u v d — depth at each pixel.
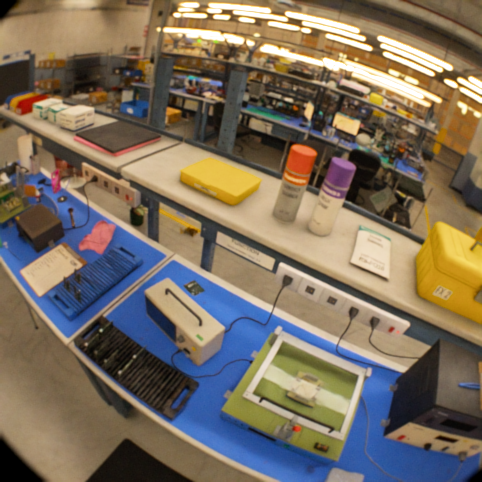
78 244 1.322
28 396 1.250
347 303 1.024
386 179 5.840
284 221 0.780
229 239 1.198
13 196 1.464
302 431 0.768
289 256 0.710
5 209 1.300
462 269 0.564
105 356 0.883
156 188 0.811
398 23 4.272
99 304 1.085
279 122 4.151
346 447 0.794
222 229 0.794
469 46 2.866
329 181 0.697
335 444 0.735
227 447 0.750
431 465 0.700
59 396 1.361
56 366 1.525
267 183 0.956
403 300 0.628
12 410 1.105
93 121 1.113
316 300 1.083
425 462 0.716
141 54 5.914
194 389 0.881
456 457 0.711
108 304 1.102
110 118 1.224
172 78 5.506
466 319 0.605
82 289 1.085
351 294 0.702
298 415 0.721
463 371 0.757
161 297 1.012
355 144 4.111
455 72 7.470
